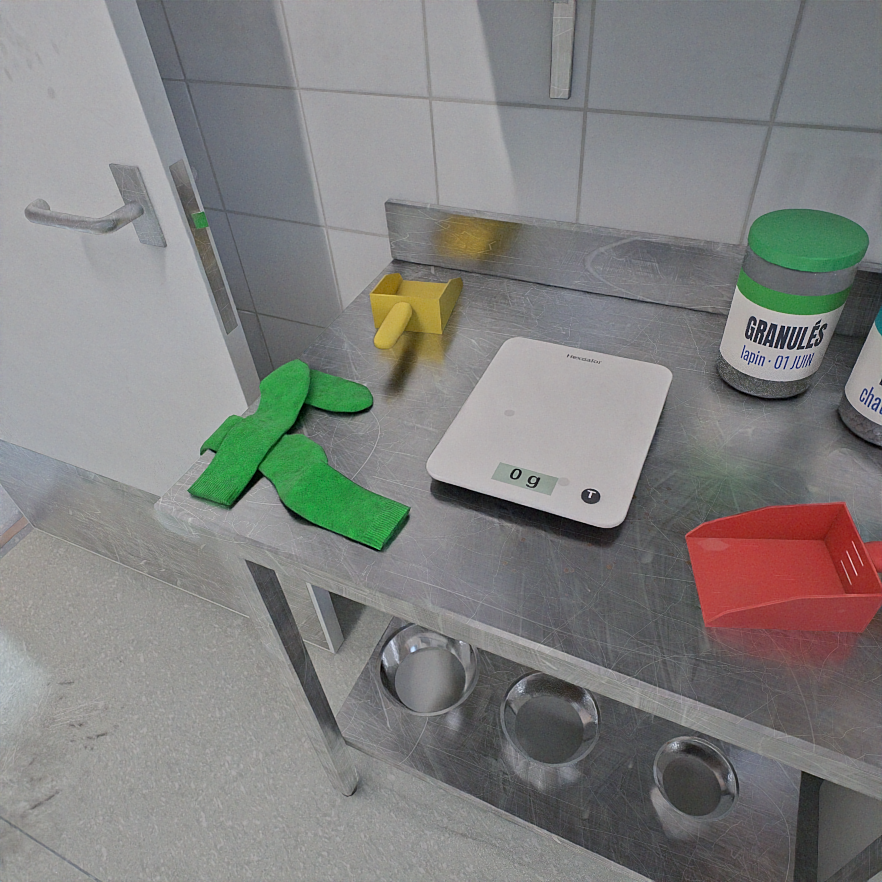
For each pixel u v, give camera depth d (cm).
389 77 85.1
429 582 59.5
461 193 91.5
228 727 141.9
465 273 97.6
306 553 62.8
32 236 95.2
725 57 68.6
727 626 54.2
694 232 81.6
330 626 145.4
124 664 154.4
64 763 138.9
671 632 54.4
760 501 63.4
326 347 86.7
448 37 78.8
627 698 53.5
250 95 95.5
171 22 93.2
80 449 136.8
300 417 77.0
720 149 74.4
